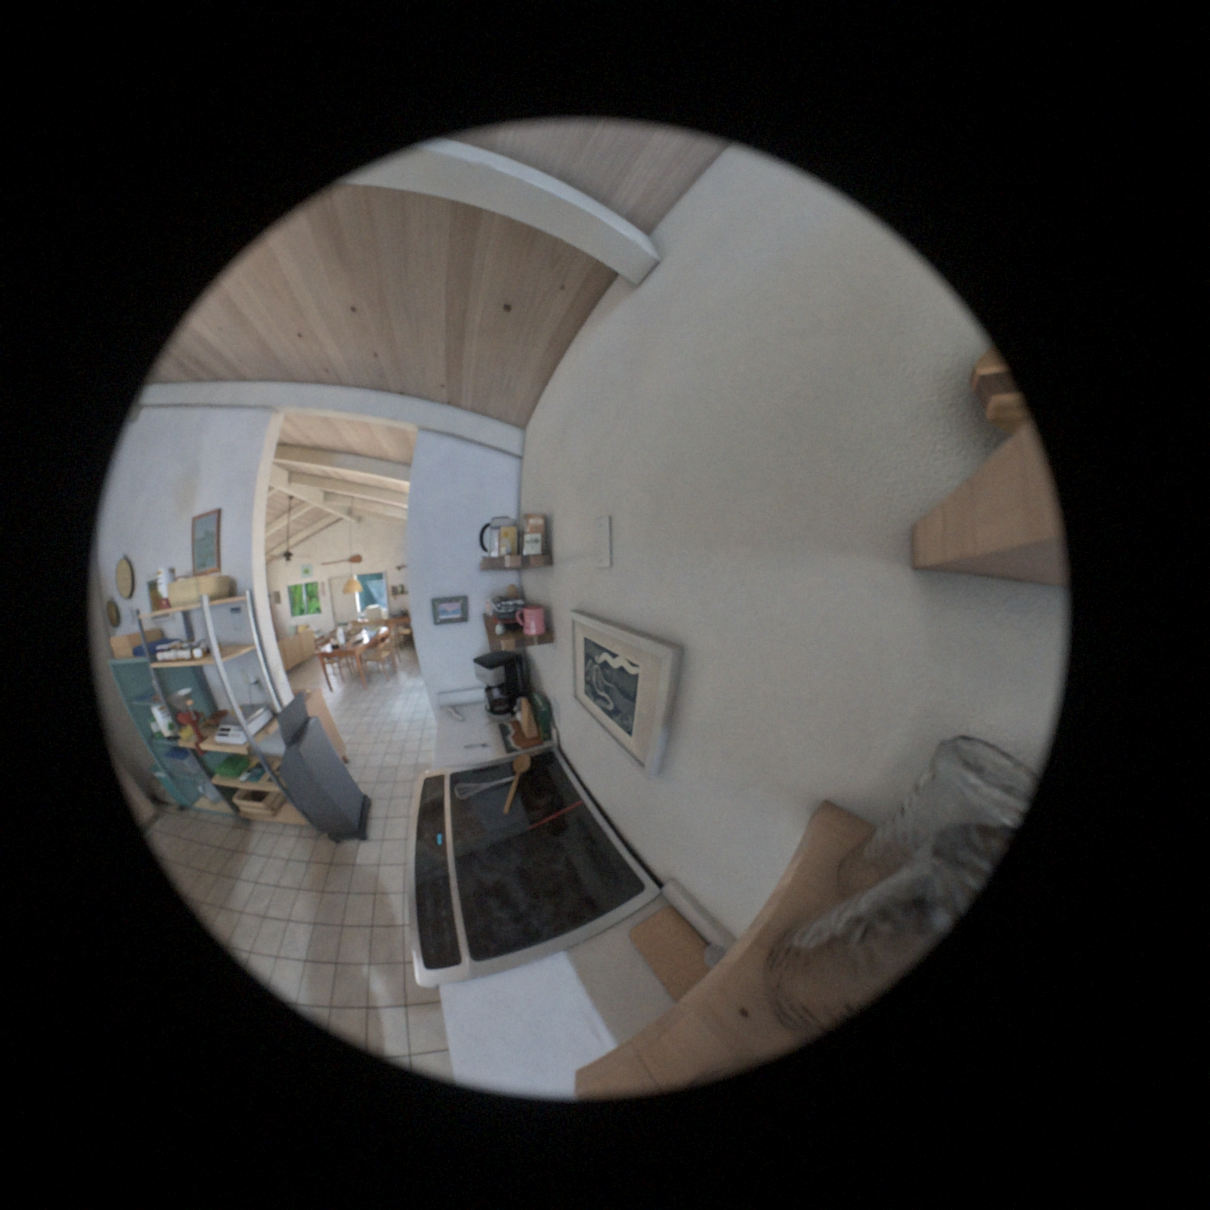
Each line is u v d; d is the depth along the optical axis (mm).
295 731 519
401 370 536
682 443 261
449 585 1159
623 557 435
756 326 88
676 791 318
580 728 711
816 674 143
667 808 334
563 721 868
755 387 136
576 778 811
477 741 943
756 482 183
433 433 924
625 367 313
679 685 327
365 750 1407
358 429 944
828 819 77
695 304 126
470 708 1226
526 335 459
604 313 302
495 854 395
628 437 363
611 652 468
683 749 313
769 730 186
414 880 238
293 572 3173
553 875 348
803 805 119
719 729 254
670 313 169
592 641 540
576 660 640
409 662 3797
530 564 763
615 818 528
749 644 220
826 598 135
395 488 2371
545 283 239
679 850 283
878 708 78
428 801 537
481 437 1034
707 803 251
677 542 310
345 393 515
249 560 426
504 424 1074
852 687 106
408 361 493
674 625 333
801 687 157
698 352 173
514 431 1113
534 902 261
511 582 1330
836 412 75
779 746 170
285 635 3150
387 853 587
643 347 253
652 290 163
